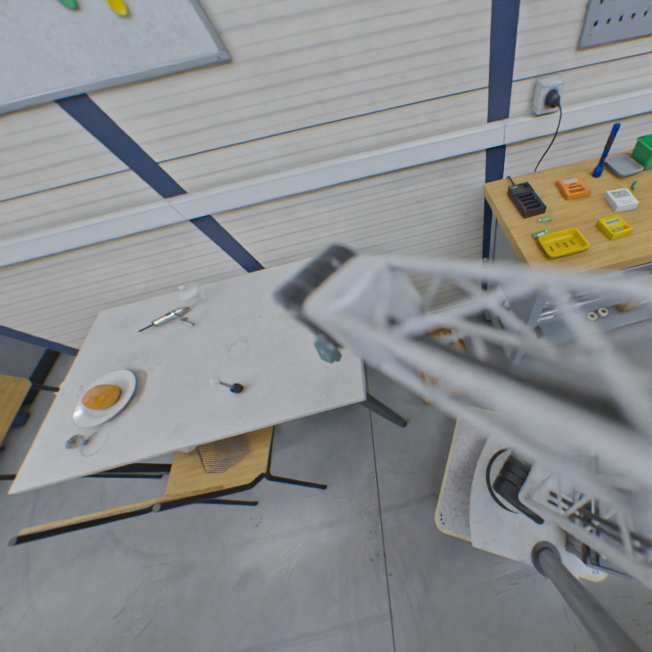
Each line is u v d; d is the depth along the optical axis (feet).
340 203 3.095
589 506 2.230
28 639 3.695
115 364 2.933
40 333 3.578
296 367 2.701
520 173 3.333
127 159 2.275
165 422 2.537
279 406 2.511
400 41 2.083
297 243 3.404
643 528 0.305
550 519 1.764
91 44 1.707
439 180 3.153
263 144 2.432
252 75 2.040
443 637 3.356
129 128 2.115
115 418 2.606
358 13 1.907
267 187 2.643
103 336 3.155
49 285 3.044
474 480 2.839
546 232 2.534
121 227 2.613
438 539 3.859
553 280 0.380
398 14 1.961
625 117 3.041
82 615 3.780
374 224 3.446
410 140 2.710
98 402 2.553
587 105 2.734
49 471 2.403
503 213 2.777
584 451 0.234
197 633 3.580
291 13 1.833
